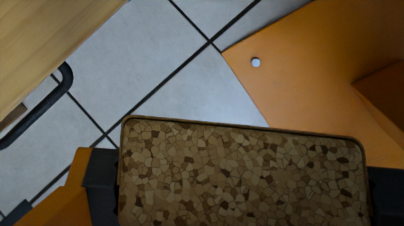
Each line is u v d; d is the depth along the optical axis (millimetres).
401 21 1031
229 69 1116
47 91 1204
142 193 138
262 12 1093
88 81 1183
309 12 1062
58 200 144
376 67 1046
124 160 142
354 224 134
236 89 1117
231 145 141
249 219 135
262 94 1093
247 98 1113
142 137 143
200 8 1118
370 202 138
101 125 1184
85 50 1178
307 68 1071
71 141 1202
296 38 1071
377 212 134
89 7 383
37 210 142
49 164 1217
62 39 390
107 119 1180
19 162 1232
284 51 1077
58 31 390
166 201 137
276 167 139
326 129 1074
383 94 932
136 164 140
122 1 379
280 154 140
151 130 143
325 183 138
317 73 1068
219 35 1116
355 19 1046
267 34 1081
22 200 1238
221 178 139
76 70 1186
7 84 401
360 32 1047
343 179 138
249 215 136
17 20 396
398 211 132
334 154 140
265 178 138
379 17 1038
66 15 388
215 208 136
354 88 1028
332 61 1061
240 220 135
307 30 1065
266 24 1094
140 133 143
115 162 155
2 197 1247
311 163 139
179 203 137
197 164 140
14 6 395
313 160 140
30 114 465
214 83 1125
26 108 1211
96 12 383
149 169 140
